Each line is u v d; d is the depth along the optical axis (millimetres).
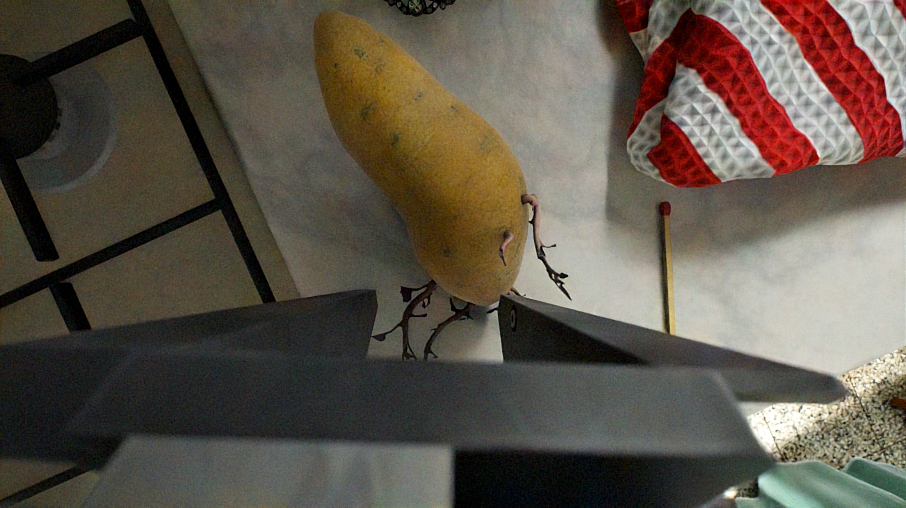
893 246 165
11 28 252
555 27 165
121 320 252
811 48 125
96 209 252
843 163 137
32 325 252
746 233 165
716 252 165
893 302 165
